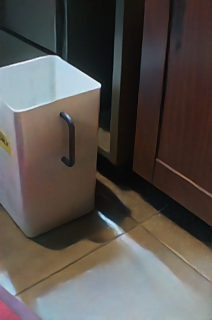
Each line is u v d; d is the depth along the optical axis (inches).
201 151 26.61
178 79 25.94
